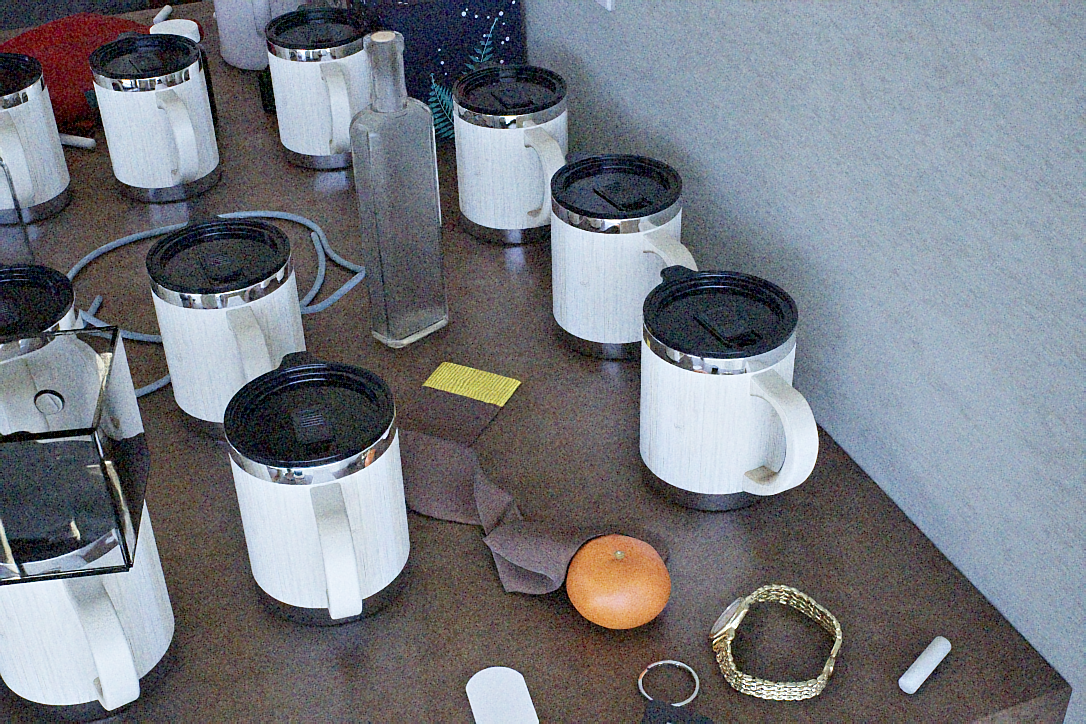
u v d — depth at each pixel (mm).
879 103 705
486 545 760
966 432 700
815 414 847
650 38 945
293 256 1031
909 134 686
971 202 652
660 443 769
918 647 690
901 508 778
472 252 1029
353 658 693
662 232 855
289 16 1145
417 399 872
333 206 1095
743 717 656
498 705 664
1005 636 695
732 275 782
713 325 746
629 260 863
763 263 865
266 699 673
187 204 1104
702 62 880
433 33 1132
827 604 716
